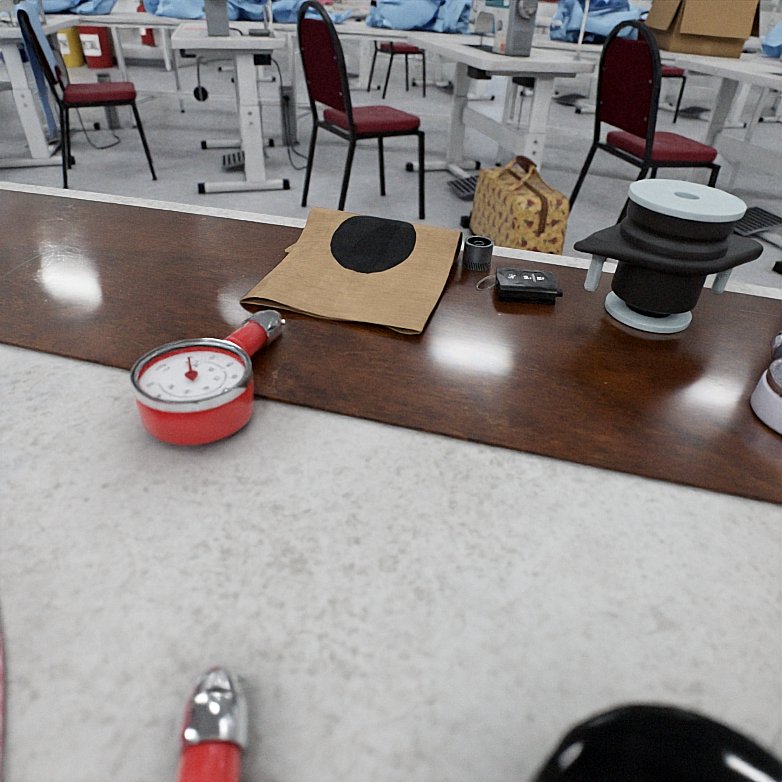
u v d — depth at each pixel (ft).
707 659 0.679
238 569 0.761
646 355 1.231
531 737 0.602
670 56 10.294
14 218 1.751
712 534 0.841
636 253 1.208
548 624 0.713
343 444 0.973
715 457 0.968
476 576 0.767
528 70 7.659
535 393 1.099
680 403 1.092
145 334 1.217
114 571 0.748
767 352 1.265
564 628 0.709
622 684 0.652
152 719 0.600
